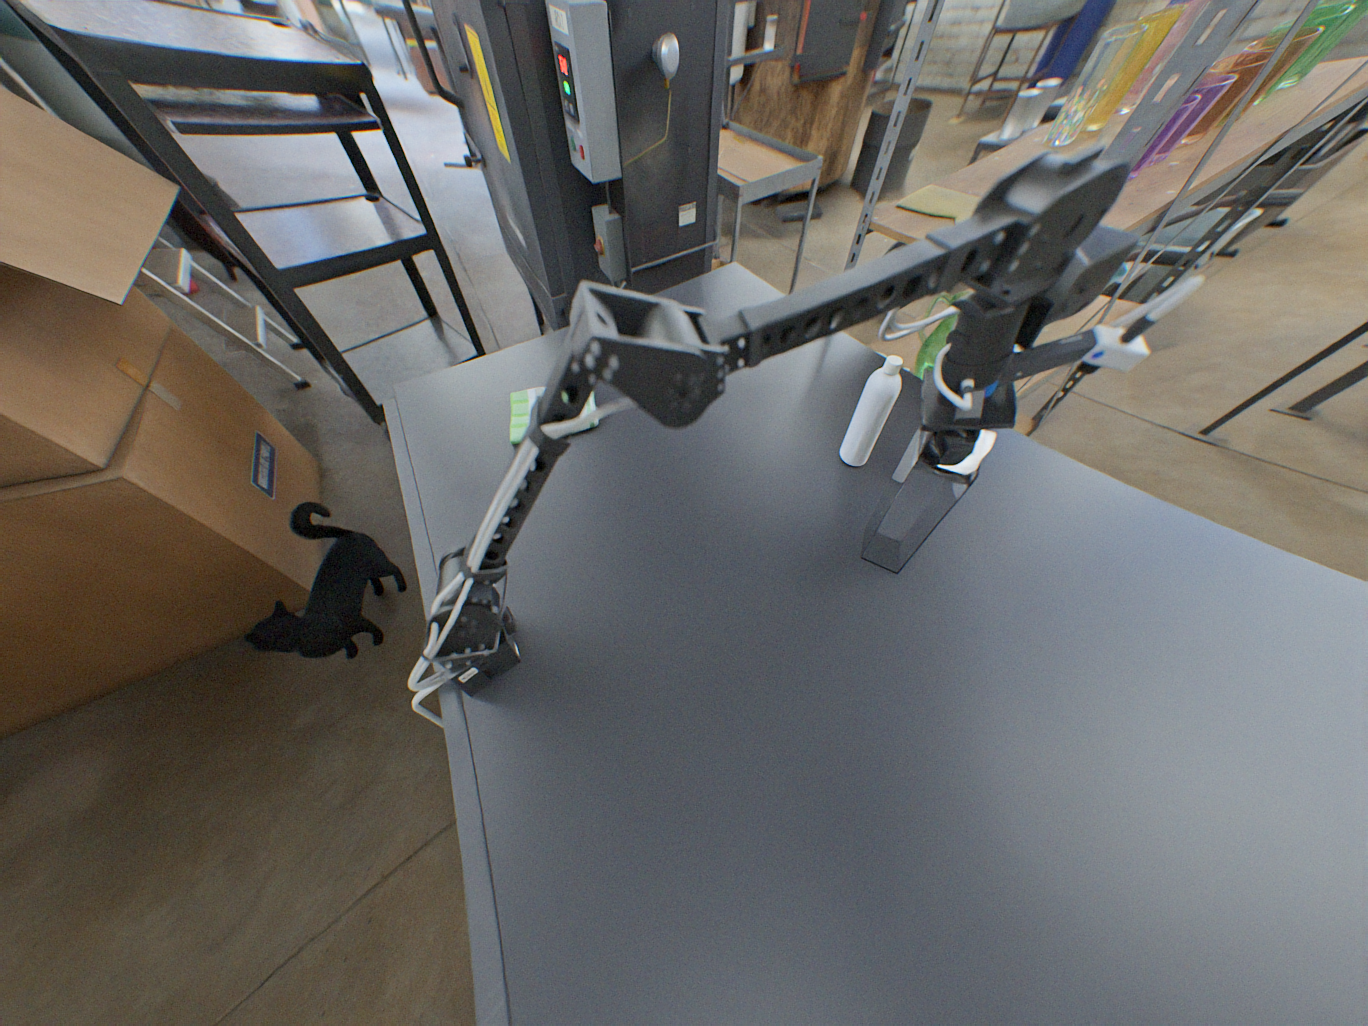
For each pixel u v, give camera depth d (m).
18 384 1.068
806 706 0.564
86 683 1.350
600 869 0.467
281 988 1.011
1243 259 2.791
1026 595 0.666
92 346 1.238
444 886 1.072
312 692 1.361
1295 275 2.638
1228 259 2.810
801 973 0.424
